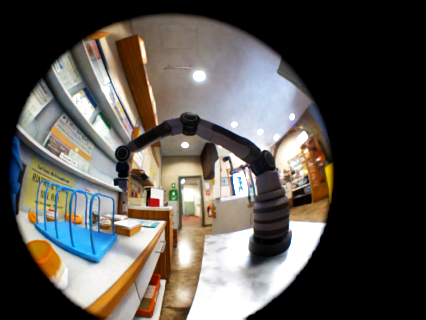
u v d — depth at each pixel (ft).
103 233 0.698
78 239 0.358
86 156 1.274
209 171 9.906
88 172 1.443
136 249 0.615
